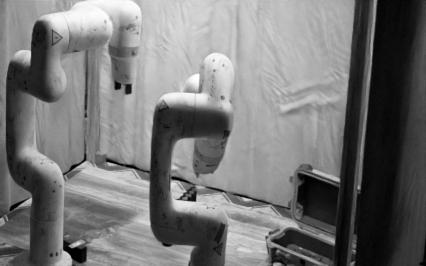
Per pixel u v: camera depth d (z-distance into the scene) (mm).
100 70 3115
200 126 2068
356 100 1844
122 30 2338
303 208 2705
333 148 2847
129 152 3150
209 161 2364
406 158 2284
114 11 2342
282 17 2824
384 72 1950
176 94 2087
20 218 2750
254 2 2857
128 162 3159
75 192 2934
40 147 2912
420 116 2304
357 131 1856
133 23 2344
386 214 2140
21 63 2262
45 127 2936
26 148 2352
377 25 1803
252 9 2861
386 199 2128
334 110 2820
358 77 1832
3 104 2685
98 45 2292
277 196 2947
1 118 2691
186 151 3059
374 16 2705
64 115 3013
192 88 2232
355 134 1859
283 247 2584
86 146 3289
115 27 2343
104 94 3135
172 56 3001
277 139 2907
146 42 3016
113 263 2551
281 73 2859
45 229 2302
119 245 2645
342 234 1922
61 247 2344
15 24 2704
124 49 2353
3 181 2740
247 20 2868
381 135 2005
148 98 3061
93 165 3131
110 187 2984
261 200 3057
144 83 3050
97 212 2820
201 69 2129
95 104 3102
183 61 2997
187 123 2066
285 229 2688
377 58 1834
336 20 2760
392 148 2099
